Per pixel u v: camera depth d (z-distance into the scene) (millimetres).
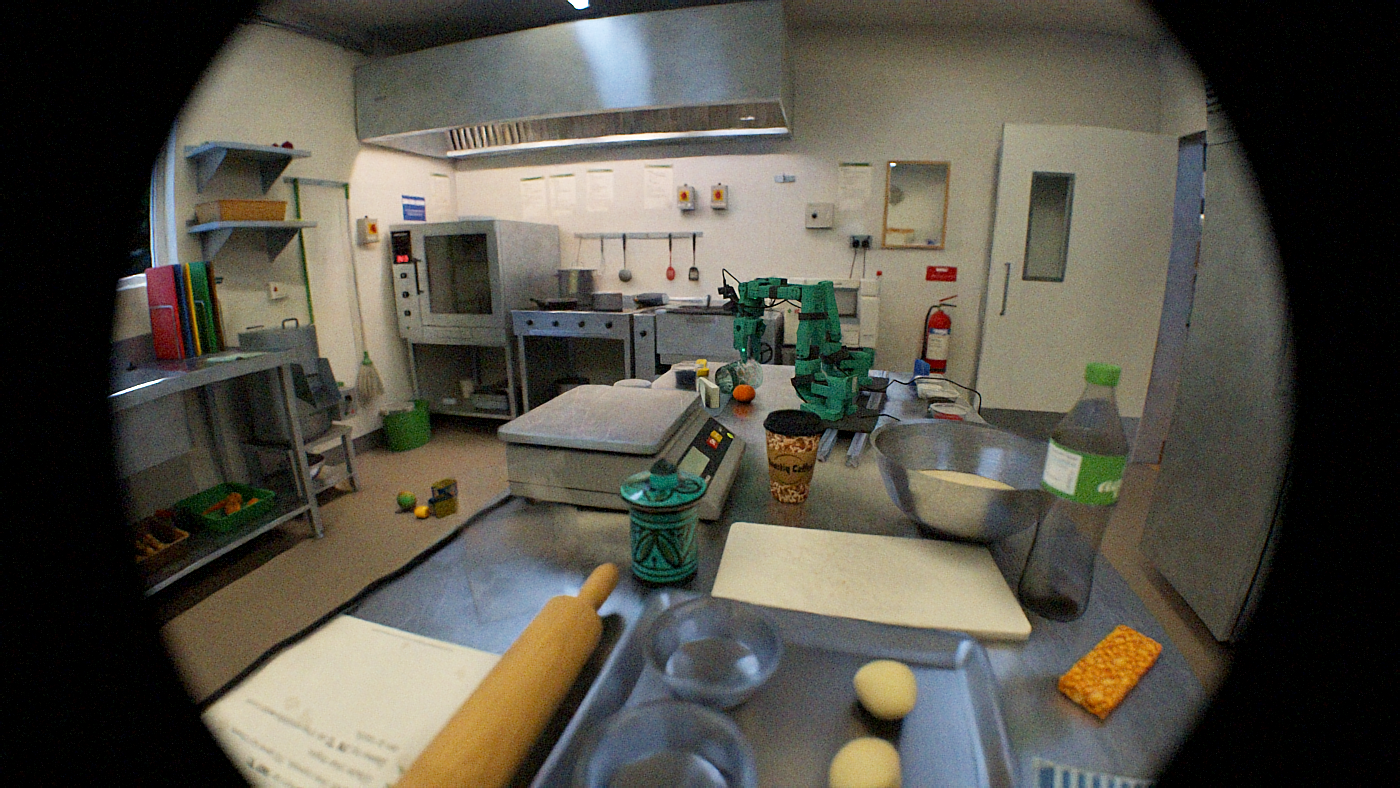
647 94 2532
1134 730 328
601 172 3682
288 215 2610
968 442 724
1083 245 2875
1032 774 309
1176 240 2769
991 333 3129
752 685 359
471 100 2743
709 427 813
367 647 424
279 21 2296
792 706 380
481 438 3580
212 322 1978
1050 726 347
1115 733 330
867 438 960
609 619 480
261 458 2563
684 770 324
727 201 3515
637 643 433
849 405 1010
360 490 2735
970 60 2972
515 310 3253
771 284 1101
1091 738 330
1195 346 1709
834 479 789
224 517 1851
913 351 3508
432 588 516
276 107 2425
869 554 567
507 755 295
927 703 377
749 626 439
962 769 319
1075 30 2755
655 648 406
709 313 2918
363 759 316
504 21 2980
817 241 3471
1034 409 3177
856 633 442
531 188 3832
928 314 3324
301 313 2760
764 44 2351
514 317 3276
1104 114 2858
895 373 1514
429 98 2795
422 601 494
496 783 281
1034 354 3097
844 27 3090
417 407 3559
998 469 692
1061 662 409
